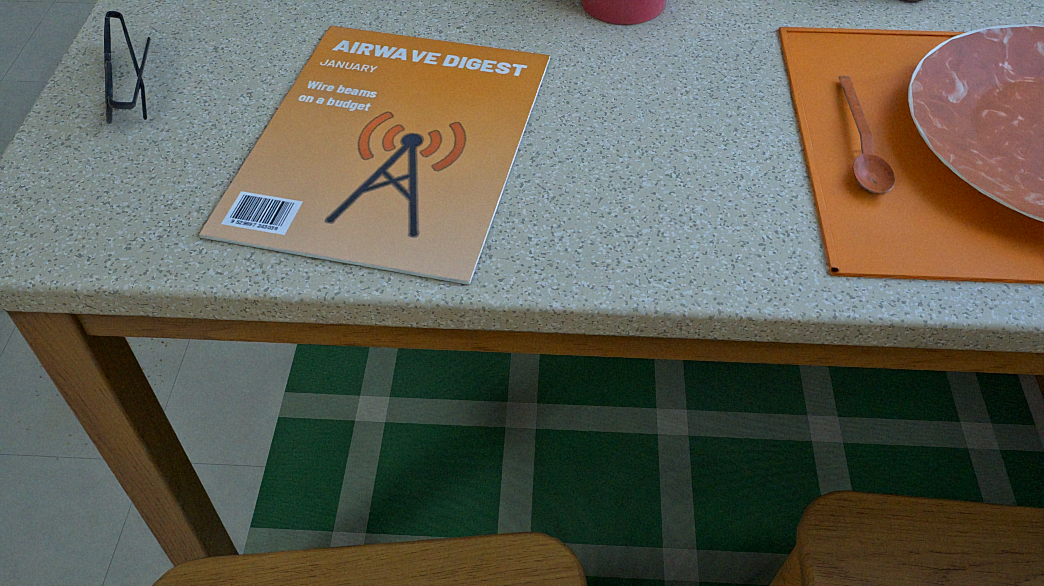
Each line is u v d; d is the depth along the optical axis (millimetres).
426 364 1546
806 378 1524
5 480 1417
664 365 1542
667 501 1383
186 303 664
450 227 691
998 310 643
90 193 722
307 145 751
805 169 736
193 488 993
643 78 812
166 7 886
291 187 720
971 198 712
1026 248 679
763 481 1404
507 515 1369
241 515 1378
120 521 1373
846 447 1441
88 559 1335
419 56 827
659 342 720
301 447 1444
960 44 804
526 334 721
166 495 940
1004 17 869
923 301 649
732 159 744
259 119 779
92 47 845
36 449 1452
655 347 725
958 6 881
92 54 838
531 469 1418
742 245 684
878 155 744
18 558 1336
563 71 819
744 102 790
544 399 1500
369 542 1343
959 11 876
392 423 1473
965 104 771
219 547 1079
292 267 672
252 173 730
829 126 767
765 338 658
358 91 796
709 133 765
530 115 781
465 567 847
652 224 698
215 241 689
